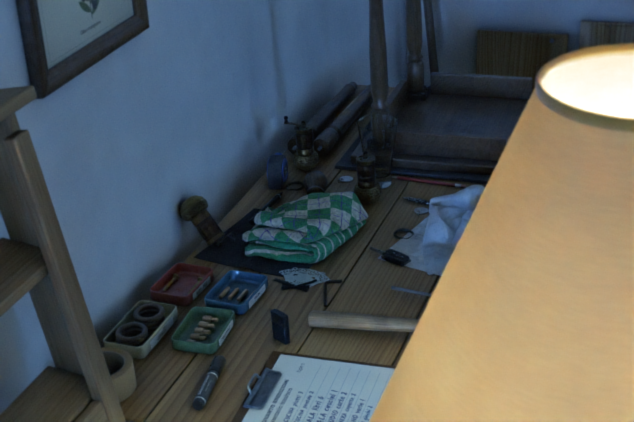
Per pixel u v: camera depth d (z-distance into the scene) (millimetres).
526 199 774
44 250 1584
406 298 2082
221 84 2431
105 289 2057
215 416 1804
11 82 1723
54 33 1797
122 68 2032
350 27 3192
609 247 731
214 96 2405
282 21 2716
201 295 2142
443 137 2531
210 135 2406
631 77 870
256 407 1804
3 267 1585
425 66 3753
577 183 742
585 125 738
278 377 1873
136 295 2171
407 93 2865
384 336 1975
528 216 770
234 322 2037
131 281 2146
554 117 759
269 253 2234
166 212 2253
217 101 2421
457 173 2524
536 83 789
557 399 752
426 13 3536
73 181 1918
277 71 2719
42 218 1562
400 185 2506
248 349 1969
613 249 730
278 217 2248
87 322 1648
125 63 2040
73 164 1912
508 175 799
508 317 778
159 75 2165
